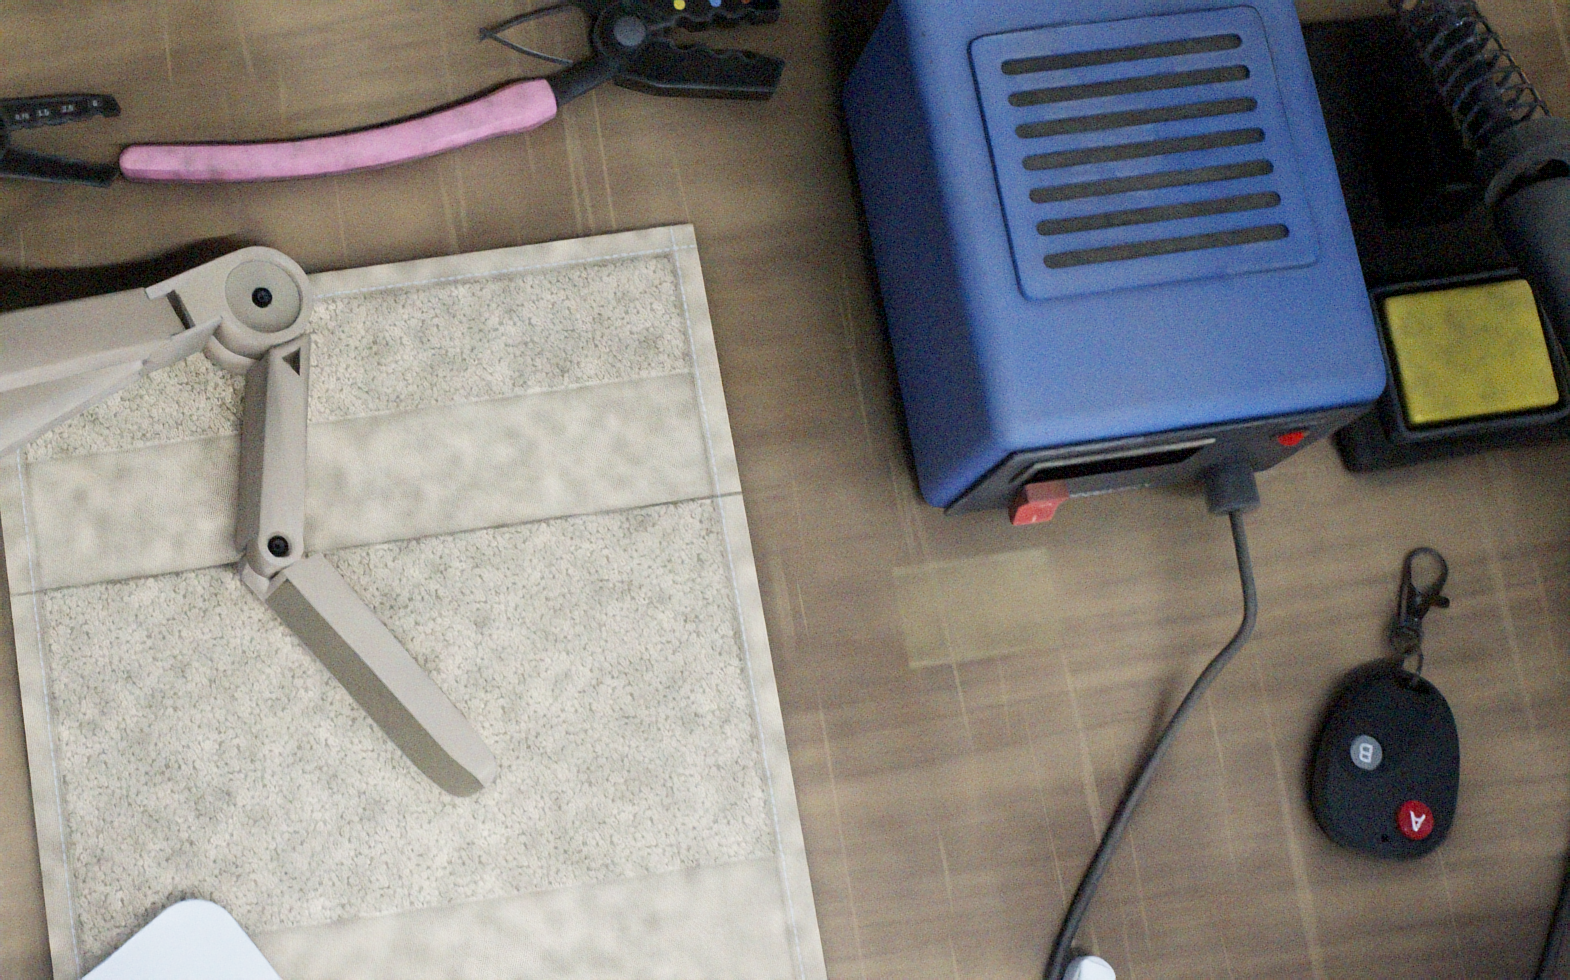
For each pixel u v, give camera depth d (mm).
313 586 667
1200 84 643
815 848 692
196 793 690
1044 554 712
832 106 742
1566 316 633
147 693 696
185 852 686
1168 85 643
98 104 729
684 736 695
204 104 740
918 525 713
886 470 717
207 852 686
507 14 748
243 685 697
